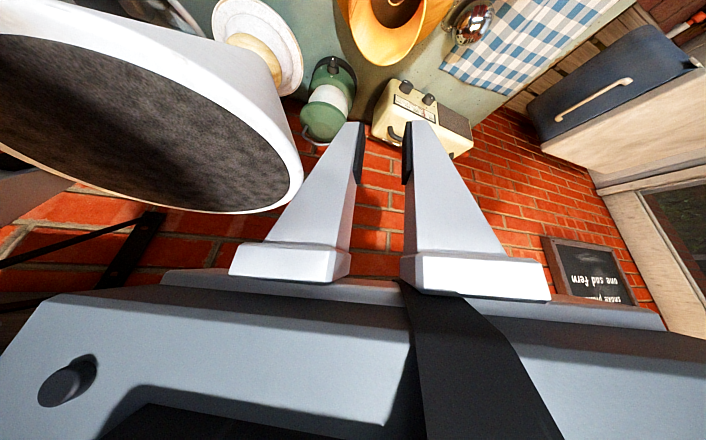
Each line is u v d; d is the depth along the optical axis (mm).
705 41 683
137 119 50
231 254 269
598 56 546
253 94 60
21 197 61
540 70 319
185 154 63
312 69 343
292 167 78
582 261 564
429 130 61
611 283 578
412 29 174
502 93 364
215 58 58
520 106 745
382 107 338
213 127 55
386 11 213
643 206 746
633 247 737
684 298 618
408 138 61
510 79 335
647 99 439
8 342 96
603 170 727
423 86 362
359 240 348
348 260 59
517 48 289
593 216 750
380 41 183
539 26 261
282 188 90
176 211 264
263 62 147
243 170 75
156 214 250
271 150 67
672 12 646
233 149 64
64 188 72
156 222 247
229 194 89
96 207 236
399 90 329
